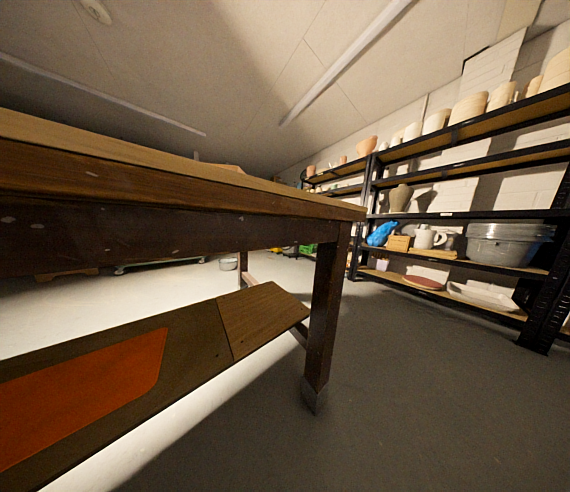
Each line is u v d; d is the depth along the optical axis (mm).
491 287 1024
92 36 917
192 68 1088
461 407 461
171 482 311
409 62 994
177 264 1795
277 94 1282
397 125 1412
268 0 740
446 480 326
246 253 1037
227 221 152
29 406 247
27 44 975
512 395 501
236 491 303
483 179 1021
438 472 337
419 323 860
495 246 778
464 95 982
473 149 966
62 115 1661
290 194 175
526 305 841
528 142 879
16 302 912
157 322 459
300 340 478
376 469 337
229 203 130
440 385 524
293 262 2090
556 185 820
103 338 391
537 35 833
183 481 312
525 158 765
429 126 944
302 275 1580
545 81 644
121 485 305
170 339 396
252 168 3089
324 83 1121
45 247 85
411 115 1320
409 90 1197
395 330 794
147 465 331
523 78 878
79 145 74
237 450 357
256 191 145
